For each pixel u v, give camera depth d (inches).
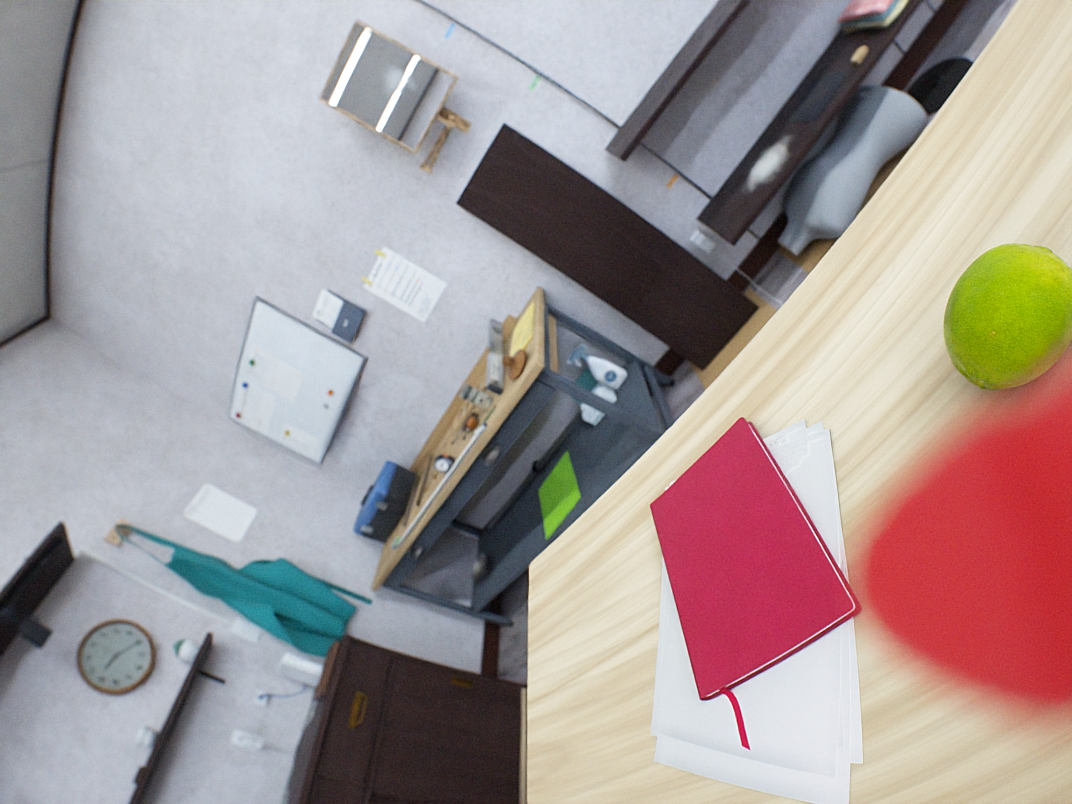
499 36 52.15
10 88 37.92
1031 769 3.20
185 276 66.00
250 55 50.09
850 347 10.12
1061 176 6.29
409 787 41.30
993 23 41.35
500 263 68.50
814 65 53.43
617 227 62.44
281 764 44.85
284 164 58.56
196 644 47.83
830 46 51.52
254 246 64.50
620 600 12.89
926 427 7.44
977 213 8.04
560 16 51.14
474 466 58.39
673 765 7.98
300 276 67.67
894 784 4.55
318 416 81.49
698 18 51.35
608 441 68.00
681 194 63.98
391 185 61.54
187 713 42.42
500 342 65.63
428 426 83.95
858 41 45.67
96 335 70.39
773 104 57.19
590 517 16.93
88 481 54.89
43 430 53.93
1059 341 4.78
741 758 6.90
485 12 50.44
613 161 61.35
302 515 79.22
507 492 93.69
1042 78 7.11
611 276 65.62
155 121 52.63
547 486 78.37
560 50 53.44
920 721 4.85
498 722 54.61
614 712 10.40
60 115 48.91
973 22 44.84
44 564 37.23
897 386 8.45
